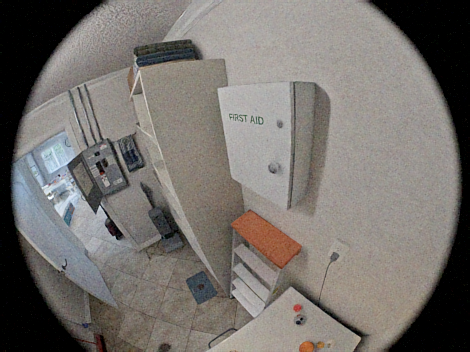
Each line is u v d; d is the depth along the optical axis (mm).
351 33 212
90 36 375
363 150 346
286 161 437
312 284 792
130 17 399
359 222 432
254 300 1103
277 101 366
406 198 274
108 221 2339
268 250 748
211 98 646
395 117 237
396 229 318
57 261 800
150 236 2243
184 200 766
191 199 790
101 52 605
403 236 299
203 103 634
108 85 1184
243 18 401
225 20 459
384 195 332
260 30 391
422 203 233
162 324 1246
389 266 355
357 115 319
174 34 742
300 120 385
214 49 605
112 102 1297
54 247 897
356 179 396
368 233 411
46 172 3893
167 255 2096
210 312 1396
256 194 887
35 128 764
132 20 432
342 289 591
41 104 704
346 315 613
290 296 804
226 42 529
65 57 397
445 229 175
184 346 1049
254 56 475
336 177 454
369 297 453
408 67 155
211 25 527
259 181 584
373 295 433
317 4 216
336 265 583
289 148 408
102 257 2018
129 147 1584
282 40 362
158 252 2144
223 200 931
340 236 520
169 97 537
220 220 981
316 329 590
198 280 1749
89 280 1207
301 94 350
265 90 377
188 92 574
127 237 1968
